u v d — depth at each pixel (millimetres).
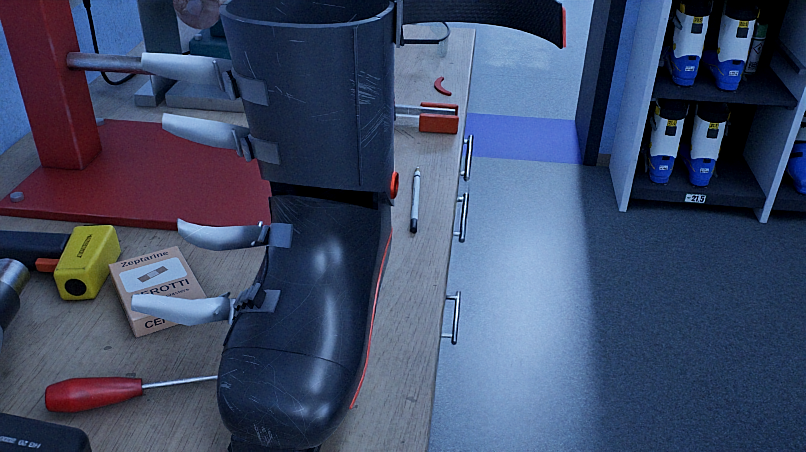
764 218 2616
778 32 2589
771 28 2584
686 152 2690
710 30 2613
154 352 718
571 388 1930
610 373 1979
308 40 501
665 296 2262
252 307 625
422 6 668
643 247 2481
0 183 981
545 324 2141
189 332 743
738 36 2348
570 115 3356
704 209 2694
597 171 2919
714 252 2465
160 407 660
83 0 1125
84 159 986
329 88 532
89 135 993
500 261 2398
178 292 758
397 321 764
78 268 762
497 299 2233
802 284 2327
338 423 585
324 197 782
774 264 2415
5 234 820
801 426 1837
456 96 1253
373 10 622
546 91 3583
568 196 2752
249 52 519
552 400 1893
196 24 1119
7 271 727
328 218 625
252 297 612
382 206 678
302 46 504
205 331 745
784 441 1796
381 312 775
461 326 2127
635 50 2619
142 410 656
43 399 665
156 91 1187
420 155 1072
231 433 637
